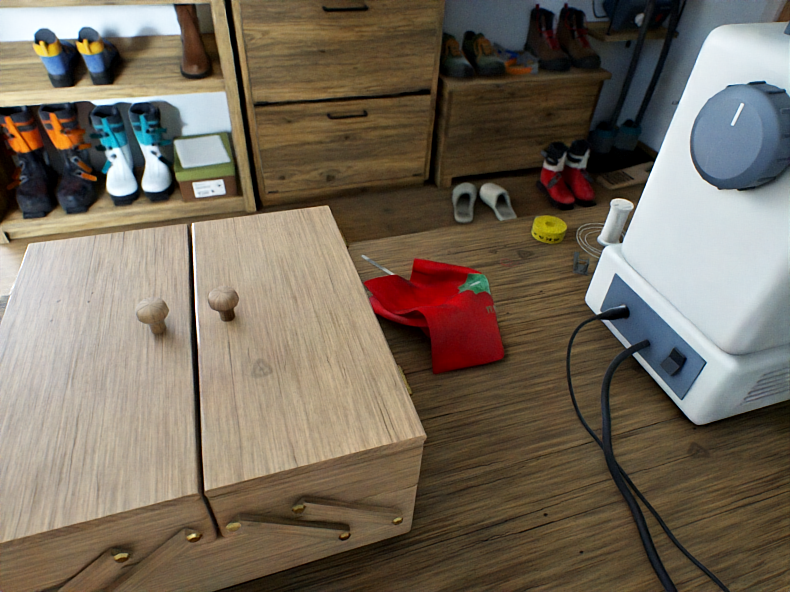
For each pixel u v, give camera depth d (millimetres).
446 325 475
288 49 1732
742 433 453
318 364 321
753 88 326
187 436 279
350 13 1719
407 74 1911
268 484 270
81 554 259
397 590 346
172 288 370
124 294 363
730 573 363
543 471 418
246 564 319
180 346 328
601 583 355
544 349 521
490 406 465
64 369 310
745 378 408
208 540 287
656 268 456
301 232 429
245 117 2051
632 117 2651
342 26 1737
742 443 446
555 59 2079
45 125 1846
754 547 378
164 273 382
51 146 2038
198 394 314
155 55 1807
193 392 301
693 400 441
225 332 339
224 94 2111
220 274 384
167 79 1735
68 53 1675
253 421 288
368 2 1714
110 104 1929
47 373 307
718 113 347
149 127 1939
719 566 367
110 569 266
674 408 471
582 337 537
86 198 1903
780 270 351
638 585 355
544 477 414
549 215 717
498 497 399
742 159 337
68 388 300
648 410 468
